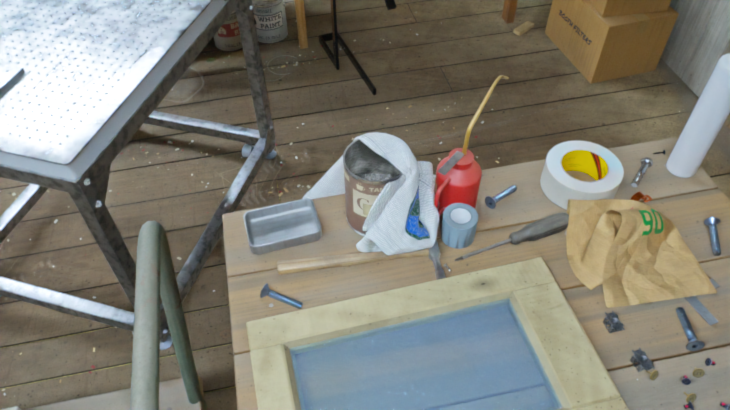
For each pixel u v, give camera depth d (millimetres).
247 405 802
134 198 2217
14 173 1291
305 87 2633
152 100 1448
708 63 2427
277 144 2393
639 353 819
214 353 1786
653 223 917
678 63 2600
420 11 3026
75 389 1722
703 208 1010
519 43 2813
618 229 906
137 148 2399
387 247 921
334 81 2656
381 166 1002
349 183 920
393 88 2611
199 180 2271
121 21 1548
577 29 2596
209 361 1769
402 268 945
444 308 866
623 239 884
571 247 955
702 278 910
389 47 2822
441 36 2871
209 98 2600
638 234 897
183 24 1530
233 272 948
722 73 908
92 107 1315
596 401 765
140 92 1390
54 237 2101
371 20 2982
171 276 997
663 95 2531
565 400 769
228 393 1700
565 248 962
